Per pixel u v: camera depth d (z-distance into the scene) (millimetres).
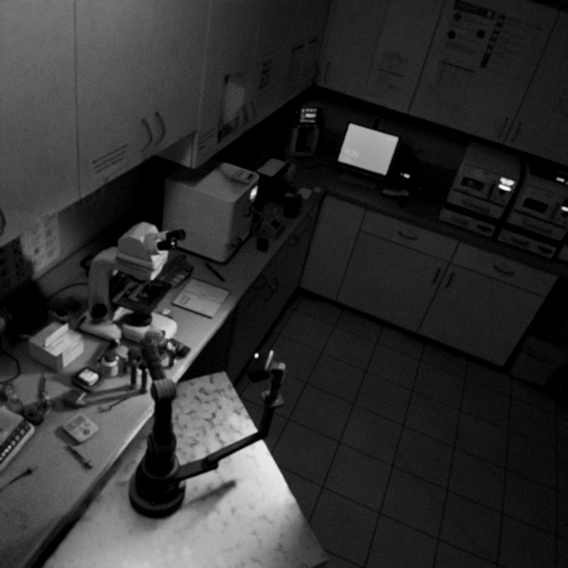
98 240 2264
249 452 1834
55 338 1813
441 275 3319
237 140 2720
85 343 1933
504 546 2610
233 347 2641
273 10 2287
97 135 1478
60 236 2046
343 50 3121
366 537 2529
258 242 2619
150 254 1751
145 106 1647
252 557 1559
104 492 1630
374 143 3302
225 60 2041
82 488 1511
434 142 3521
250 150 2656
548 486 2948
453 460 2976
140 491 1571
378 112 3553
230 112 2263
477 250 3150
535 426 3291
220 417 1924
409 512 2673
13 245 1817
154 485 1547
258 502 1698
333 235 3450
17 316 1946
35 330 1937
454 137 3459
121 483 1663
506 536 2657
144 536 1549
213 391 2010
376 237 3345
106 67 1402
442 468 2920
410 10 2883
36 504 1448
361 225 3341
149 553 1513
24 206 1312
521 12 2690
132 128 1625
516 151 3214
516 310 3257
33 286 1972
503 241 3114
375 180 3448
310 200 3096
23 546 1353
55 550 1467
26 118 1206
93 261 1852
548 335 3609
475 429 3184
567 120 2871
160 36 1579
